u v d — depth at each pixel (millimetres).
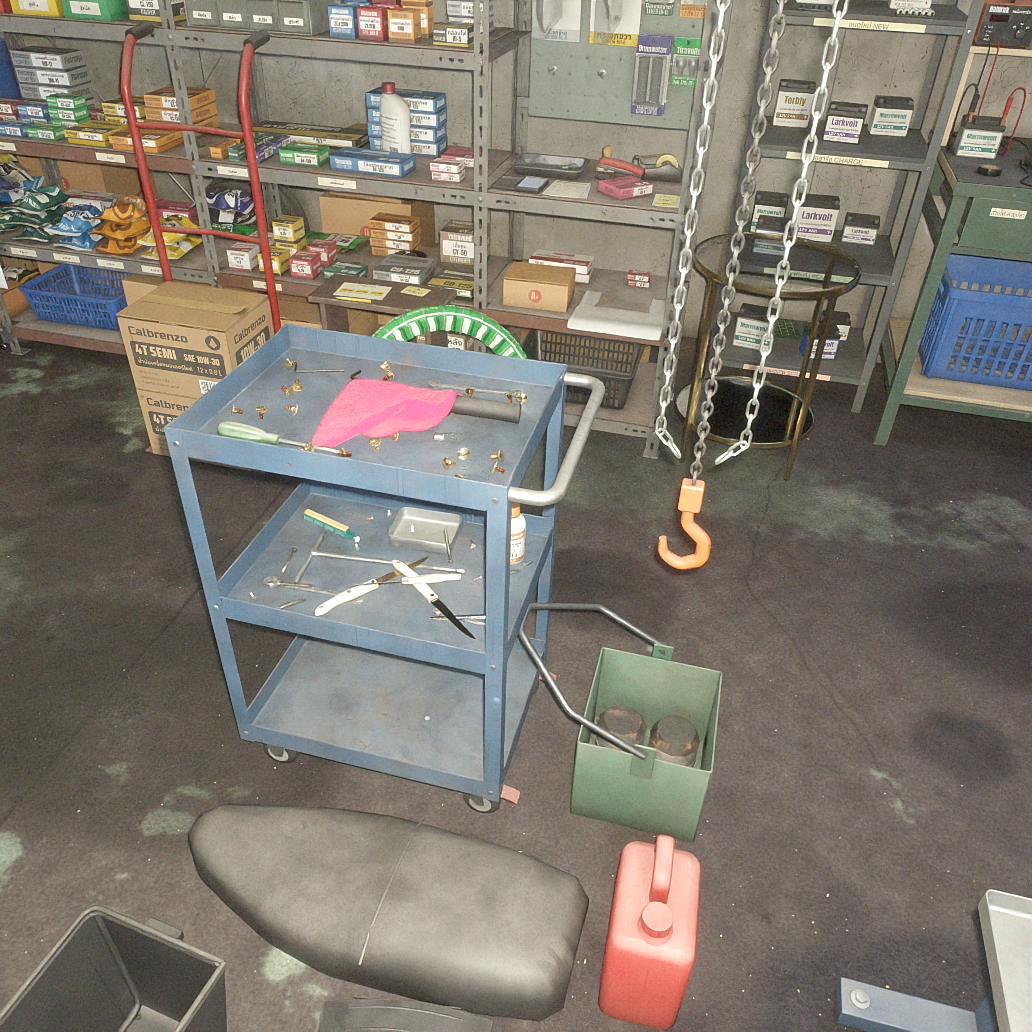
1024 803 1790
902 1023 1398
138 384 2580
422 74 3245
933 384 2846
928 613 2251
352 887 1488
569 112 2689
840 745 1897
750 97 3010
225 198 3004
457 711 1812
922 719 1963
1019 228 2429
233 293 2583
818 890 1621
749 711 1967
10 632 2096
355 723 1778
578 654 2094
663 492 2659
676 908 1334
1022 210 2401
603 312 2659
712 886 1621
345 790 1766
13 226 3076
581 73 2617
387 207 3207
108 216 2876
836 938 1549
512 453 1367
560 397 1519
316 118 3444
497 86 3201
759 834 1713
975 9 2352
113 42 3477
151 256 2895
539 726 1914
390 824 1591
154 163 2666
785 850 1686
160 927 1280
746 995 1464
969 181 2408
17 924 1524
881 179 3053
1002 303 2679
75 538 2392
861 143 2726
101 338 3132
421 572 1648
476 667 1443
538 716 1936
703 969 1497
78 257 2938
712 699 1810
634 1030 1415
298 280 2792
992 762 1872
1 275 3027
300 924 1453
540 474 2718
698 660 2090
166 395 2578
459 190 2471
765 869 1653
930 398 2799
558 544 2436
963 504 2656
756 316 3096
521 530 1629
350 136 2760
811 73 2923
